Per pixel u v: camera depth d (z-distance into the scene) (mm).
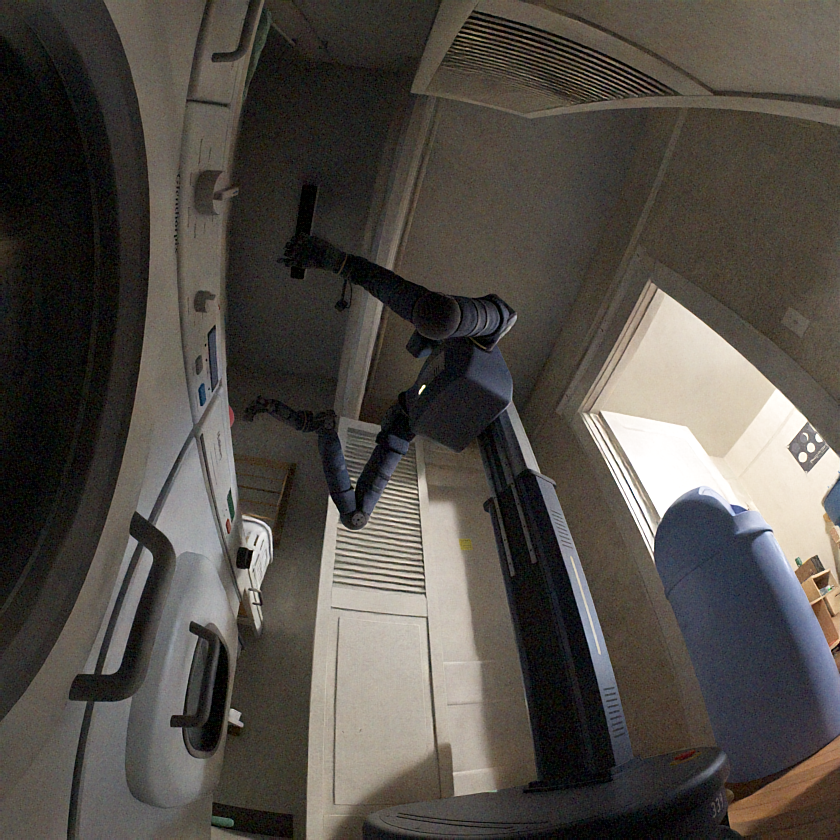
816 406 762
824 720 353
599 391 2129
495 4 302
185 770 289
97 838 109
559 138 1727
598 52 392
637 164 1726
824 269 709
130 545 299
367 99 1584
